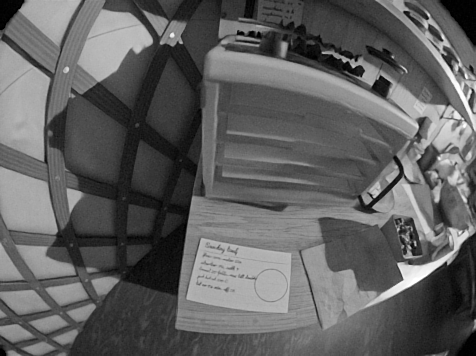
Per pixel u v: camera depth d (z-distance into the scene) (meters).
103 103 0.352
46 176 0.296
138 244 0.892
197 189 0.333
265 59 0.133
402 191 0.417
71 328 0.495
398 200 0.387
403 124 0.157
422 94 0.354
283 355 0.724
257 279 0.244
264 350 0.750
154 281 0.955
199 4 0.305
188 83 0.558
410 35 0.119
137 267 0.989
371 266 0.260
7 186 0.181
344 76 0.165
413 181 0.443
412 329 0.631
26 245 0.262
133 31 0.281
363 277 0.247
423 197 0.417
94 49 0.239
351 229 0.313
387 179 0.438
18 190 0.224
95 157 0.449
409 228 0.254
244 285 0.236
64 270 0.476
